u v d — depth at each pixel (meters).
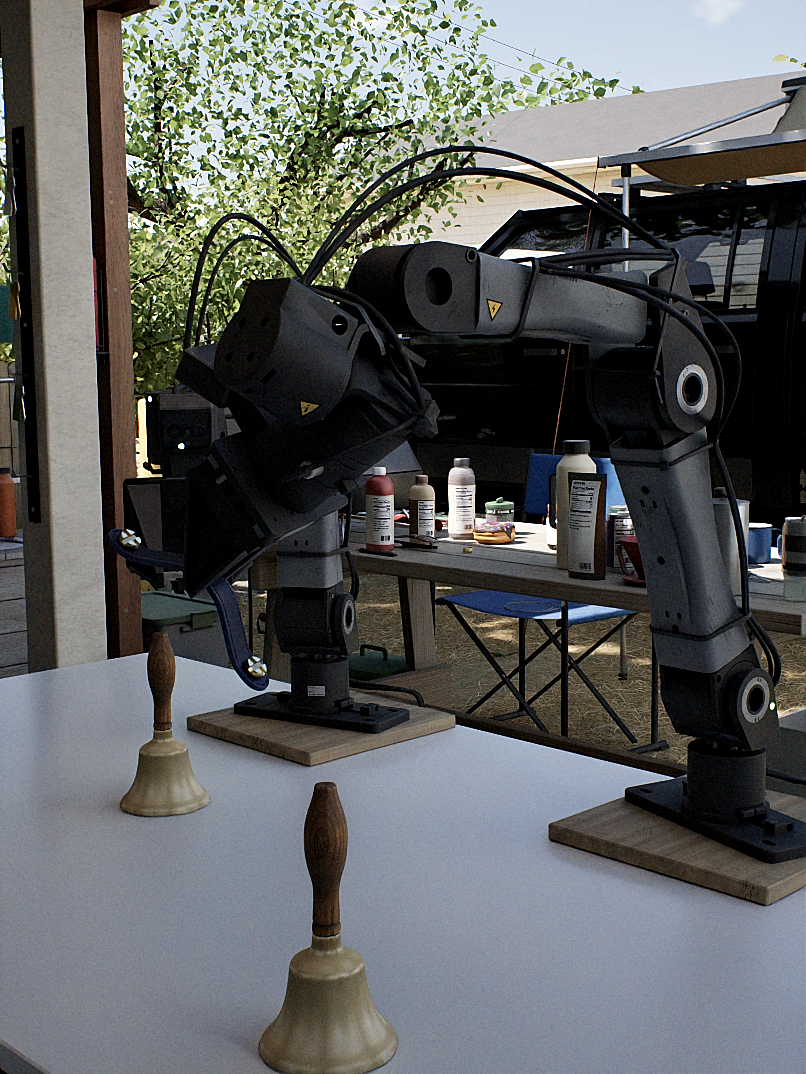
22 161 2.064
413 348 7.605
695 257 8.451
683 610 1.115
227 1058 0.828
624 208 5.041
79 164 2.091
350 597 1.529
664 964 0.949
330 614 1.508
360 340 0.890
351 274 0.919
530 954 0.967
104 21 4.405
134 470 4.607
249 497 0.894
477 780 1.367
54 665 2.136
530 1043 0.842
